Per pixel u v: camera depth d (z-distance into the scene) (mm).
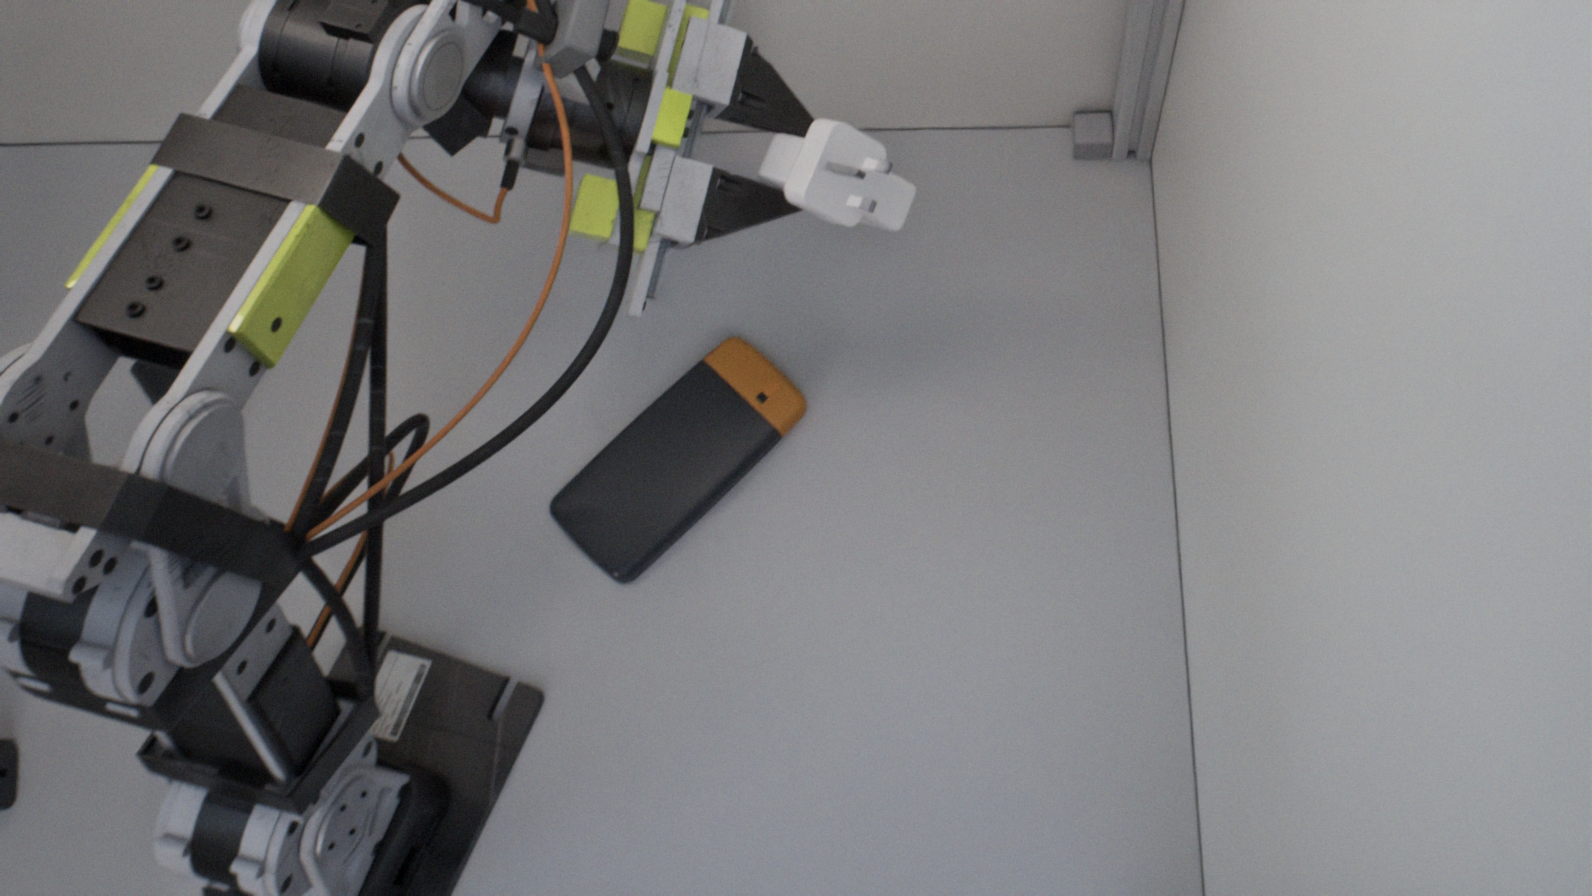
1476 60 376
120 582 564
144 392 946
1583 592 314
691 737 922
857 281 1063
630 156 762
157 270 579
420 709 908
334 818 745
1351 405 513
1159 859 912
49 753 892
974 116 1108
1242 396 736
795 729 929
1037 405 1033
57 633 561
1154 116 1058
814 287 1059
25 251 1027
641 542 947
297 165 604
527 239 1059
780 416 991
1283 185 624
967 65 1037
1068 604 975
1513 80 350
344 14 626
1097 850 911
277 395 996
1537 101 335
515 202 1071
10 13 908
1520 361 349
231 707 653
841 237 1077
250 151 605
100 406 984
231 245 587
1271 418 660
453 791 890
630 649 942
